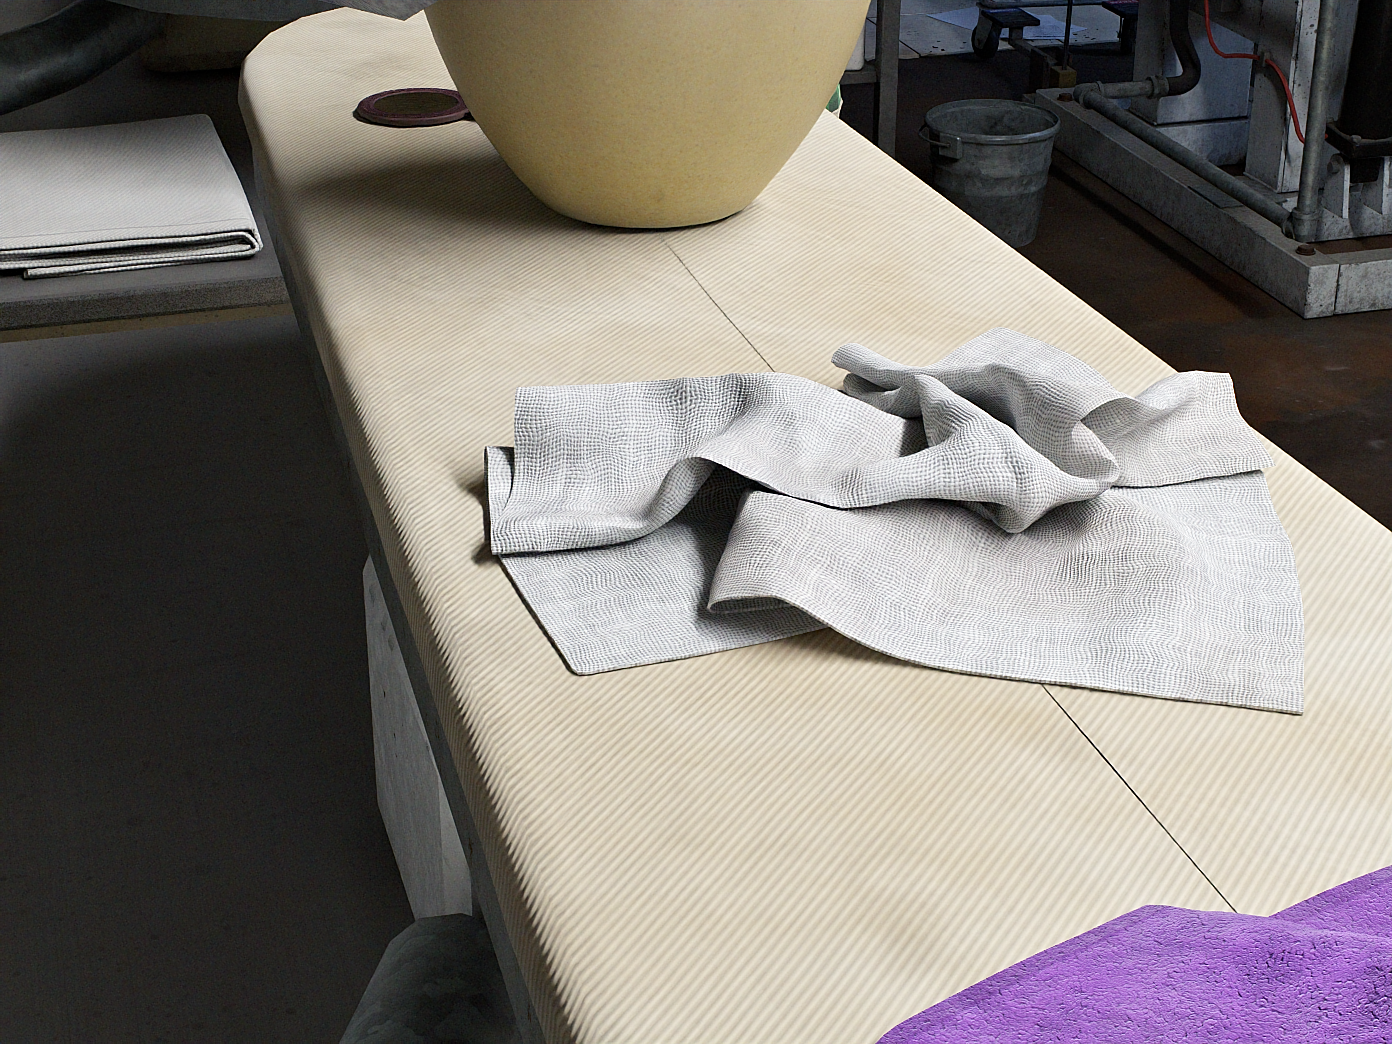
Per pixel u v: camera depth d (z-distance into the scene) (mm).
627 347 801
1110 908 509
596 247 891
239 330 1364
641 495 683
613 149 860
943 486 640
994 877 520
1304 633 621
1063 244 3933
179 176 1556
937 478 640
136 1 1488
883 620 616
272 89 1098
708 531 668
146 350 1336
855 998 483
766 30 837
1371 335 3565
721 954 498
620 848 534
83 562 1099
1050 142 3857
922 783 554
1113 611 622
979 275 870
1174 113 4252
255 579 1084
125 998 805
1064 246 3924
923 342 806
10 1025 792
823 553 628
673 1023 478
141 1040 785
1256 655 607
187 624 1045
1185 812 543
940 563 638
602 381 774
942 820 540
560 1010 490
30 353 1332
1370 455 3171
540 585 646
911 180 976
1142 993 475
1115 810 543
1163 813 542
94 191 1520
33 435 1230
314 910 851
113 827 900
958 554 644
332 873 872
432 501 699
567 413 697
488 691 599
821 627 621
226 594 1071
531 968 510
